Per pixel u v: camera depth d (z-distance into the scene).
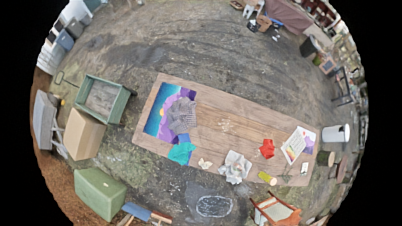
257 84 1.840
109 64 1.865
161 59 1.888
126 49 1.937
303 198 1.405
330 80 2.009
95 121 1.403
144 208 1.373
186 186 1.493
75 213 0.554
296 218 0.622
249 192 1.482
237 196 1.467
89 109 1.289
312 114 1.770
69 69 1.861
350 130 1.724
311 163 0.861
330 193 1.332
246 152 0.887
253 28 2.007
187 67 1.863
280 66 1.949
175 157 0.858
